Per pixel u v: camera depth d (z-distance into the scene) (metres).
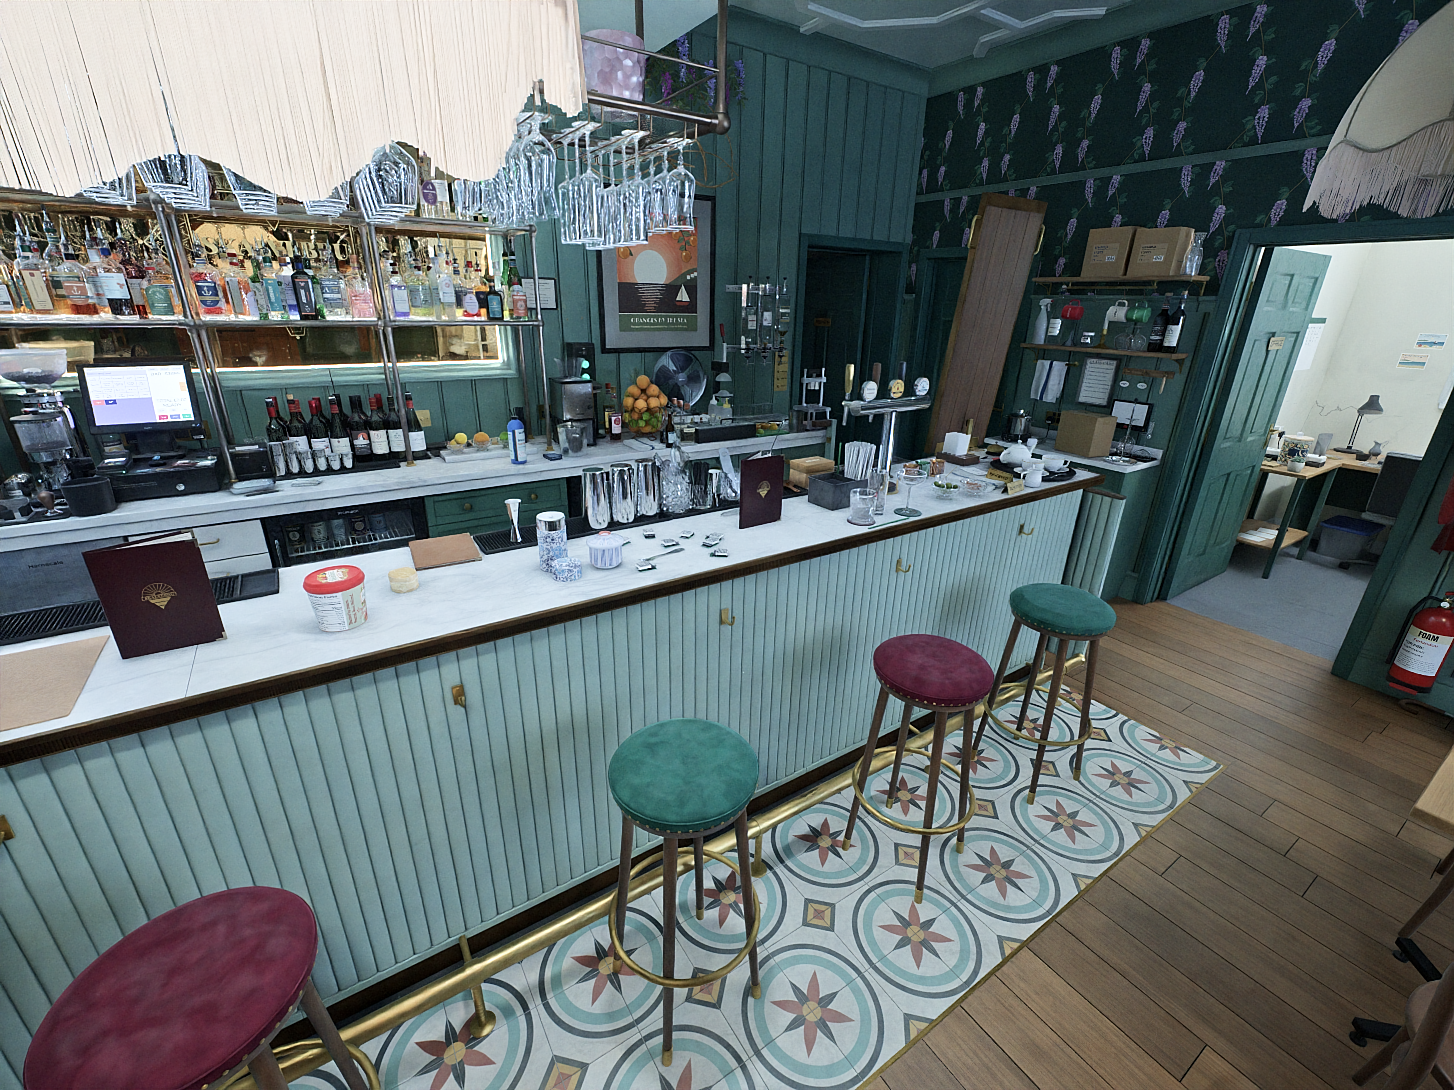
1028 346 4.042
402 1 0.355
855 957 1.774
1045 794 2.381
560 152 3.332
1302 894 1.996
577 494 3.298
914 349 5.005
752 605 1.889
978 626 2.666
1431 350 4.426
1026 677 3.128
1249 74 3.071
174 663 1.212
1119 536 3.743
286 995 0.946
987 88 4.156
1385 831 2.246
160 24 0.411
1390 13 2.666
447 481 2.886
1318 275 3.670
